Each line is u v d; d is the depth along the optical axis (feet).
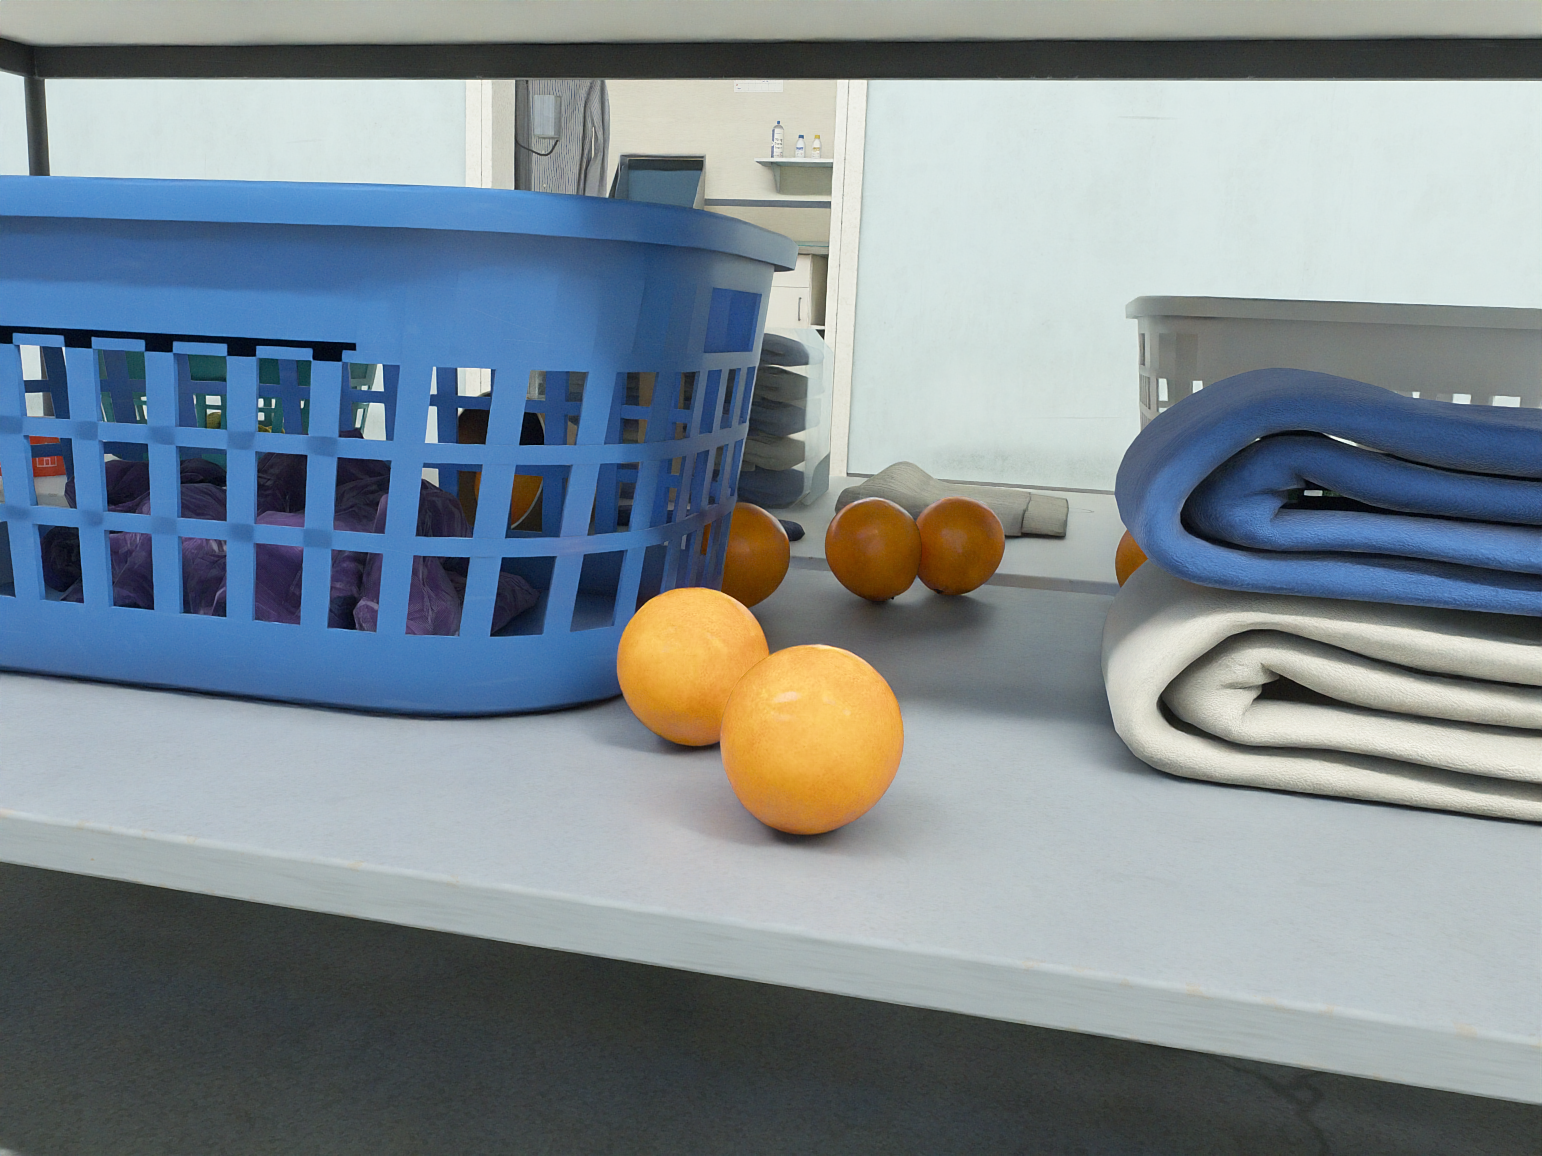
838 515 3.592
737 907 1.686
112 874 1.867
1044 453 10.887
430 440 12.168
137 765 2.103
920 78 6.185
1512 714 2.122
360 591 2.550
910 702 2.654
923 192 10.759
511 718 2.434
